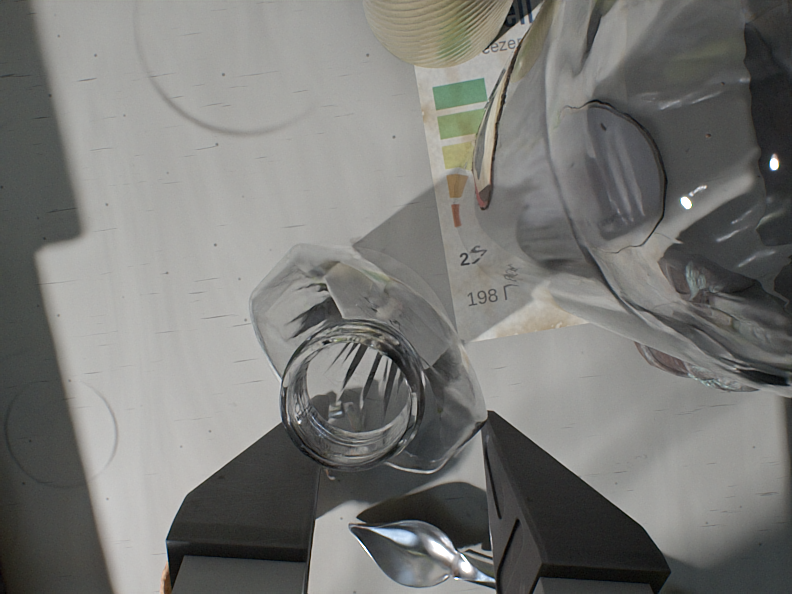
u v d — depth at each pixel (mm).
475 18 202
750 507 261
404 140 253
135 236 262
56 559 277
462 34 214
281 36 252
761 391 257
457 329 259
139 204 260
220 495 111
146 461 271
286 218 258
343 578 272
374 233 257
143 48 254
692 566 265
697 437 260
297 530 104
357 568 271
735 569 264
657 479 262
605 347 258
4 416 271
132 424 269
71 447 271
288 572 101
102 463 272
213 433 268
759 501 261
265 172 257
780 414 258
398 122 253
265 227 259
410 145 254
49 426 271
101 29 254
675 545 264
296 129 255
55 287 265
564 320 257
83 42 255
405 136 253
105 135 258
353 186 256
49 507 274
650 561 109
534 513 118
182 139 257
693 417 259
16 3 255
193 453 269
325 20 250
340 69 252
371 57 251
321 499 269
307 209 258
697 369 192
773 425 258
